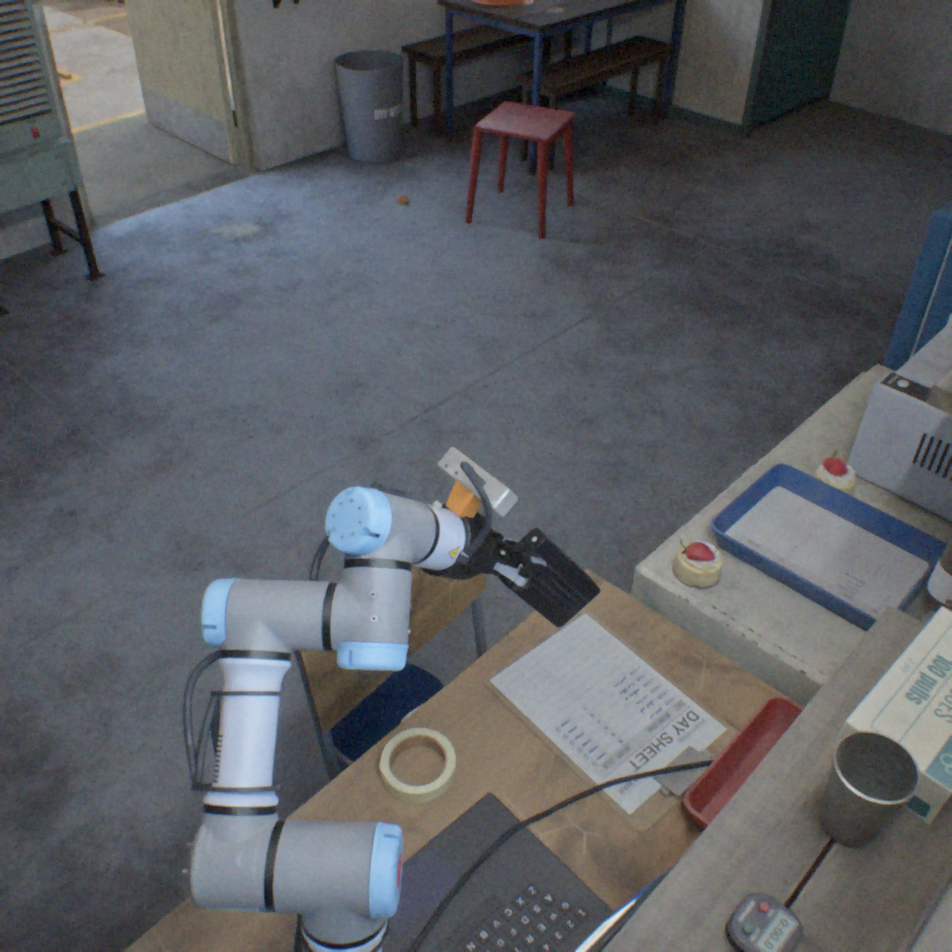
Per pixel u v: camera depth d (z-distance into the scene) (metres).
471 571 0.961
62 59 6.244
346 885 0.770
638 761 1.343
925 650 0.992
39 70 3.392
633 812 1.283
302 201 4.550
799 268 4.133
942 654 0.988
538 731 1.379
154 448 3.055
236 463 3.005
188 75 4.762
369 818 1.270
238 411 3.221
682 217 4.513
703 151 5.175
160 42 4.818
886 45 5.517
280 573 2.636
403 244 4.227
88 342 3.535
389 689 2.081
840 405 1.992
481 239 4.286
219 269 4.000
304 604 0.837
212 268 4.005
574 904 1.167
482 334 3.651
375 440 3.117
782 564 1.609
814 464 1.836
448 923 1.145
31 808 2.063
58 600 2.540
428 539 0.893
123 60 6.228
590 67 4.869
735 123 5.331
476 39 5.219
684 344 3.627
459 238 4.288
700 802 1.283
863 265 4.170
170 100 5.007
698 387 3.402
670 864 1.230
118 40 6.593
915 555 1.635
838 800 0.851
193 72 4.714
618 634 1.528
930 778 0.873
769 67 5.159
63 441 3.071
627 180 4.843
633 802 1.294
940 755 0.892
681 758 1.345
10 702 2.280
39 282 3.881
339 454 3.053
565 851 1.241
